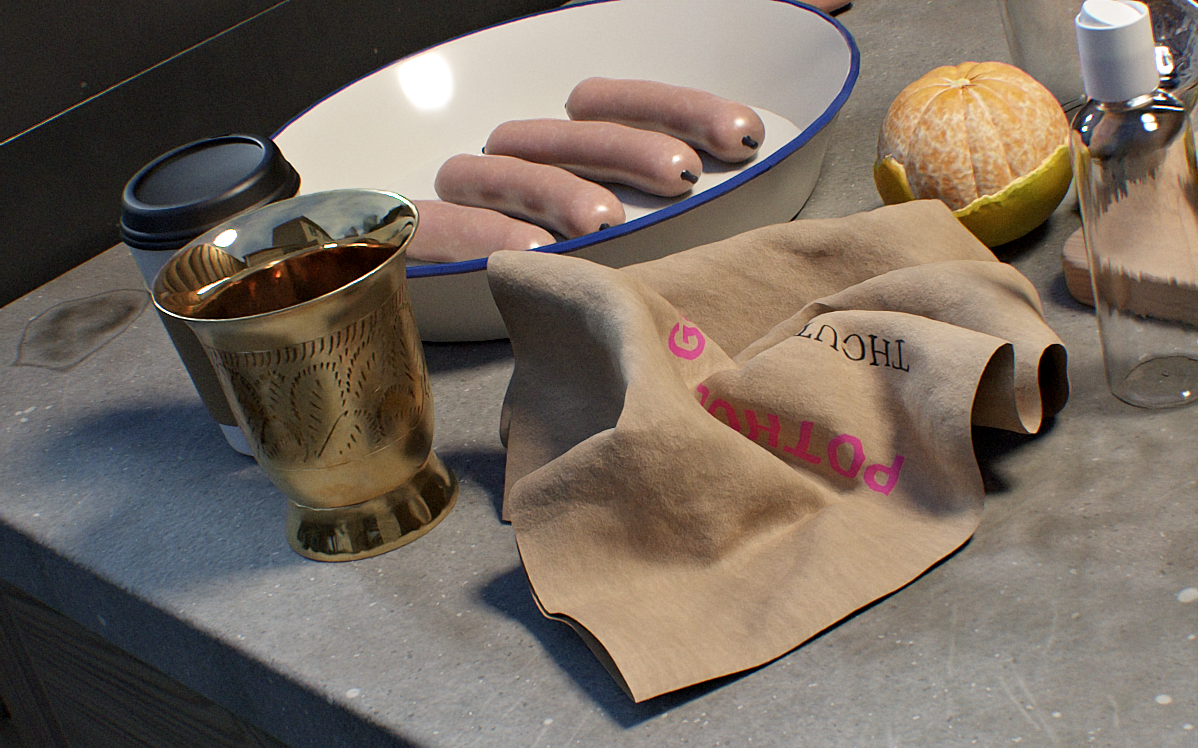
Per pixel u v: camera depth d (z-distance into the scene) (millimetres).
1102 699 618
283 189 811
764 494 714
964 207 830
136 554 813
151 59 1082
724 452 705
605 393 754
